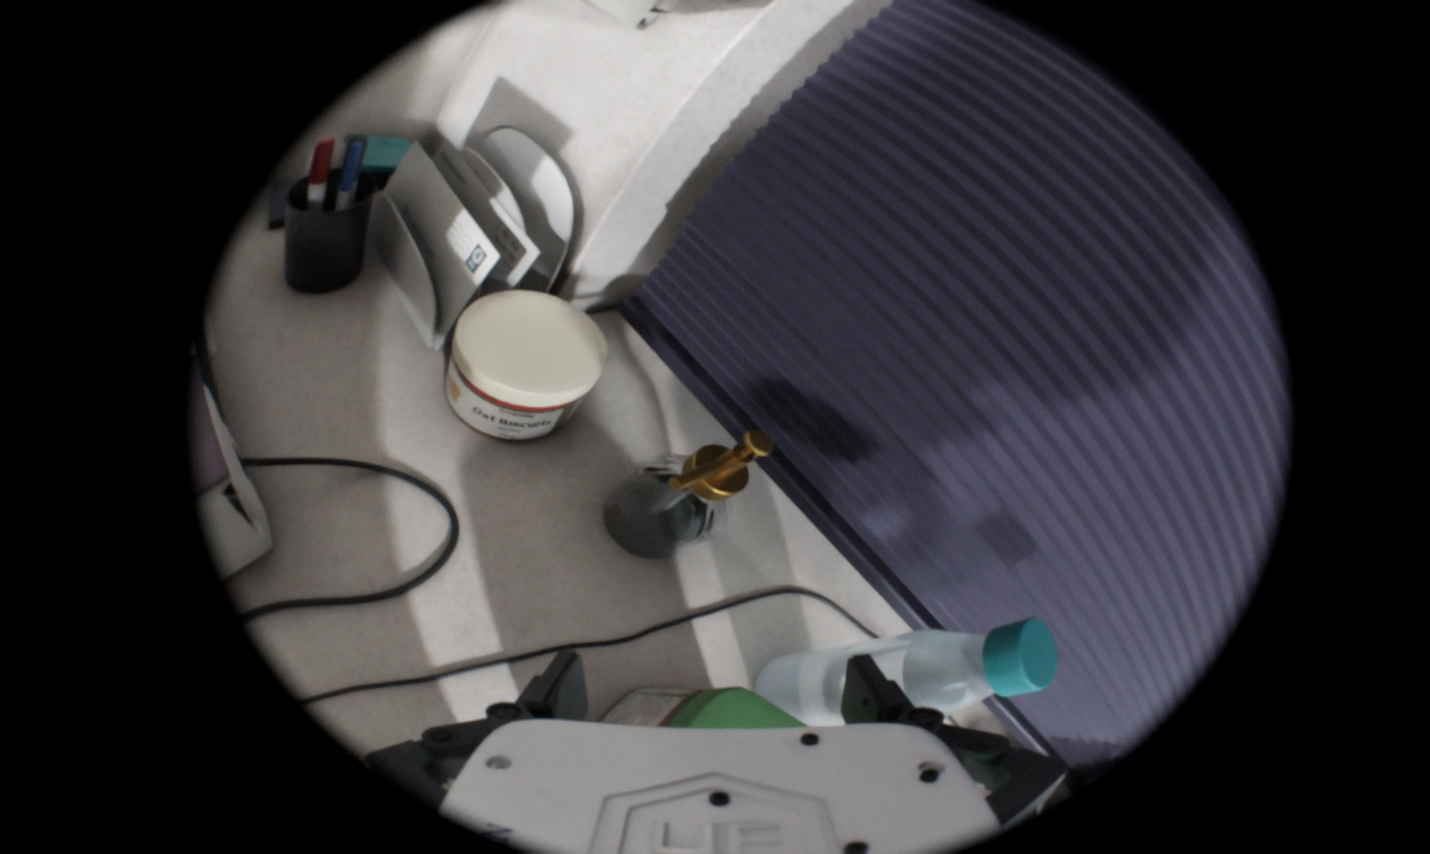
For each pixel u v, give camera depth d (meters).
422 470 0.288
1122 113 0.150
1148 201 0.169
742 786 0.065
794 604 0.387
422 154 0.312
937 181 0.236
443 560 0.258
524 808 0.051
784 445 0.390
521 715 0.101
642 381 0.447
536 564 0.297
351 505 0.244
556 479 0.343
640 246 0.414
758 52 0.238
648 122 0.280
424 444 0.299
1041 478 0.271
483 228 0.334
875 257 0.281
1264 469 0.170
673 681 0.294
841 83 0.233
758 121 0.323
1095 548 0.264
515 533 0.302
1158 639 0.242
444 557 0.260
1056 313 0.230
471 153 0.323
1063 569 0.281
